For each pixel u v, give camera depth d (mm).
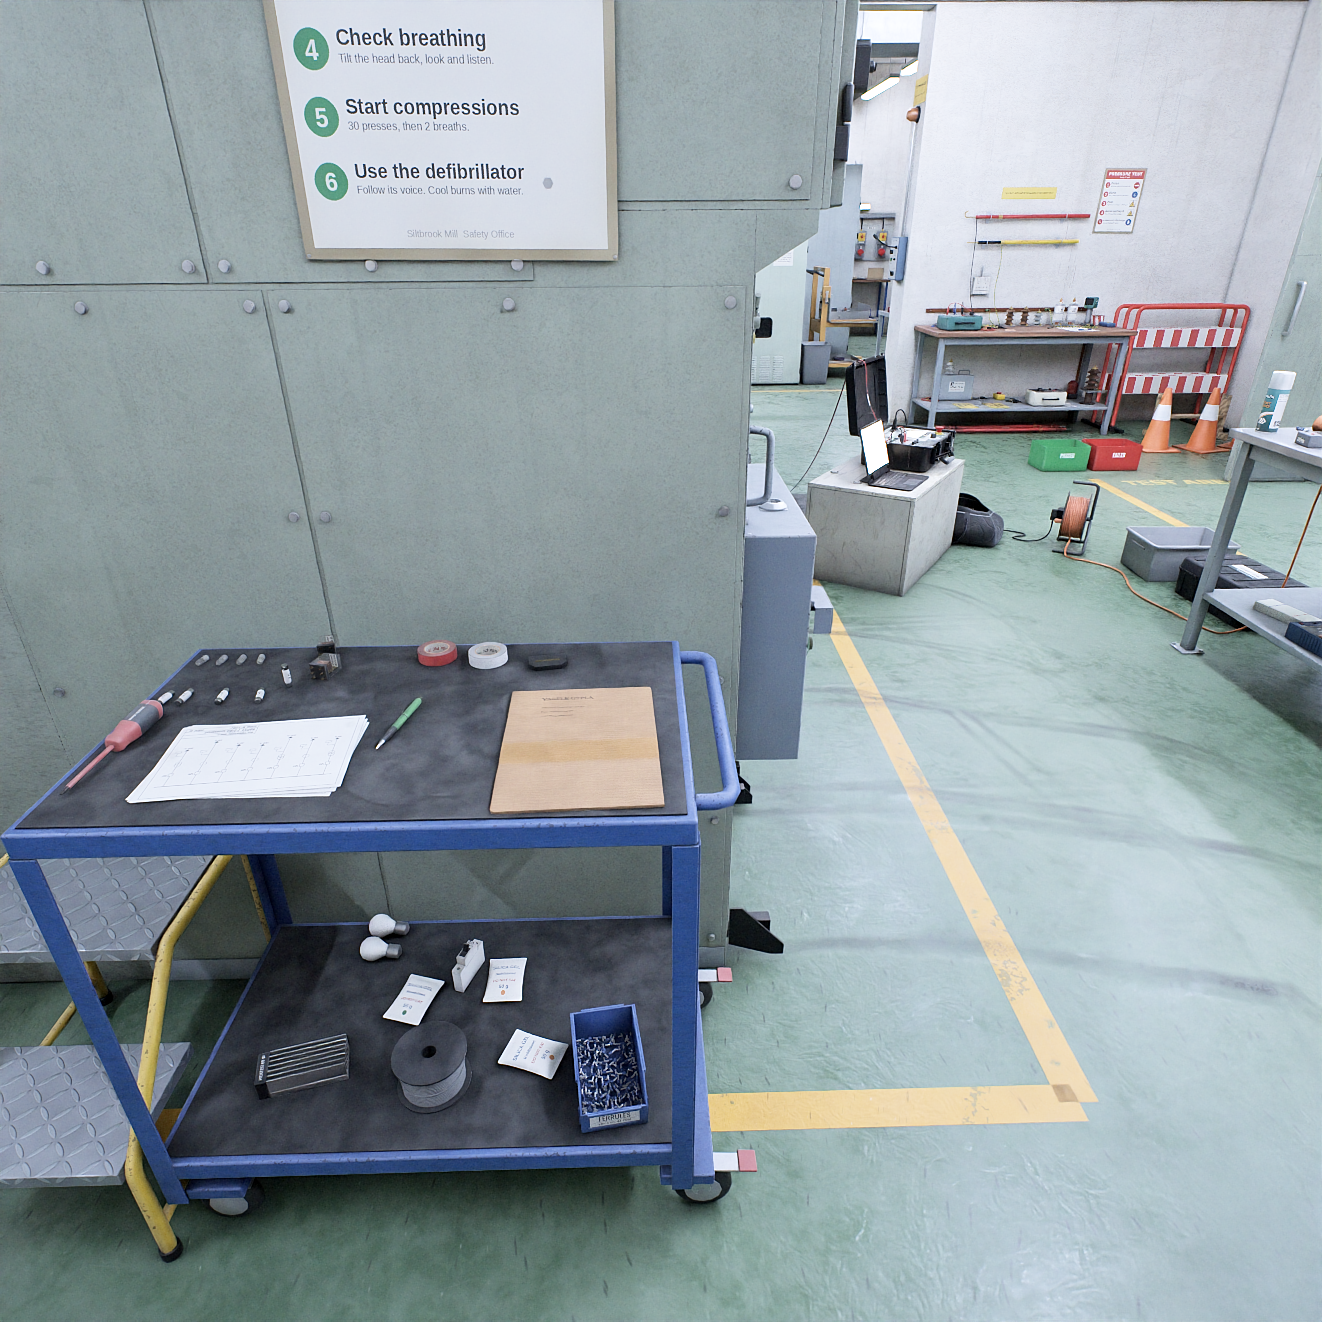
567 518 1387
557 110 1122
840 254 9851
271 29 1074
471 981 1559
